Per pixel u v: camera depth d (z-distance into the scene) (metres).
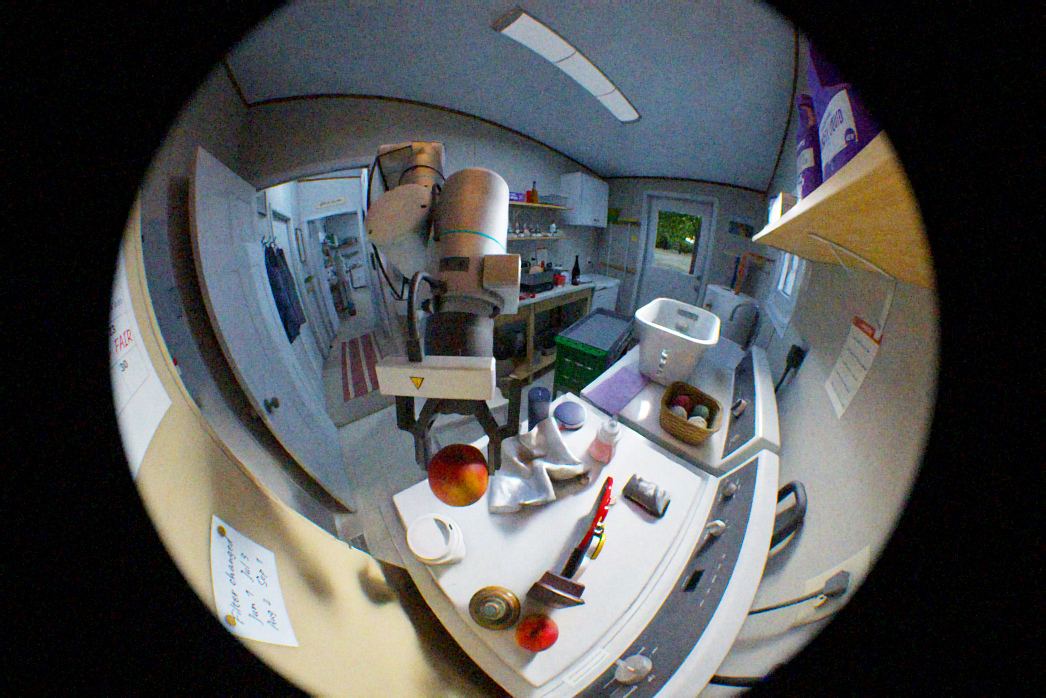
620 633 0.149
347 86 0.546
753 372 0.574
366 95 0.710
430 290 0.203
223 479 0.060
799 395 0.339
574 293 2.151
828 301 0.263
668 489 0.395
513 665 0.104
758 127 0.513
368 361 2.501
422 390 0.150
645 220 2.457
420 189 0.229
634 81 0.665
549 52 0.535
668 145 1.297
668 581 0.221
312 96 0.460
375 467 1.275
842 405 0.141
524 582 0.253
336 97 0.584
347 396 1.897
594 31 0.359
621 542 0.308
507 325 2.474
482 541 0.324
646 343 0.768
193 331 0.224
